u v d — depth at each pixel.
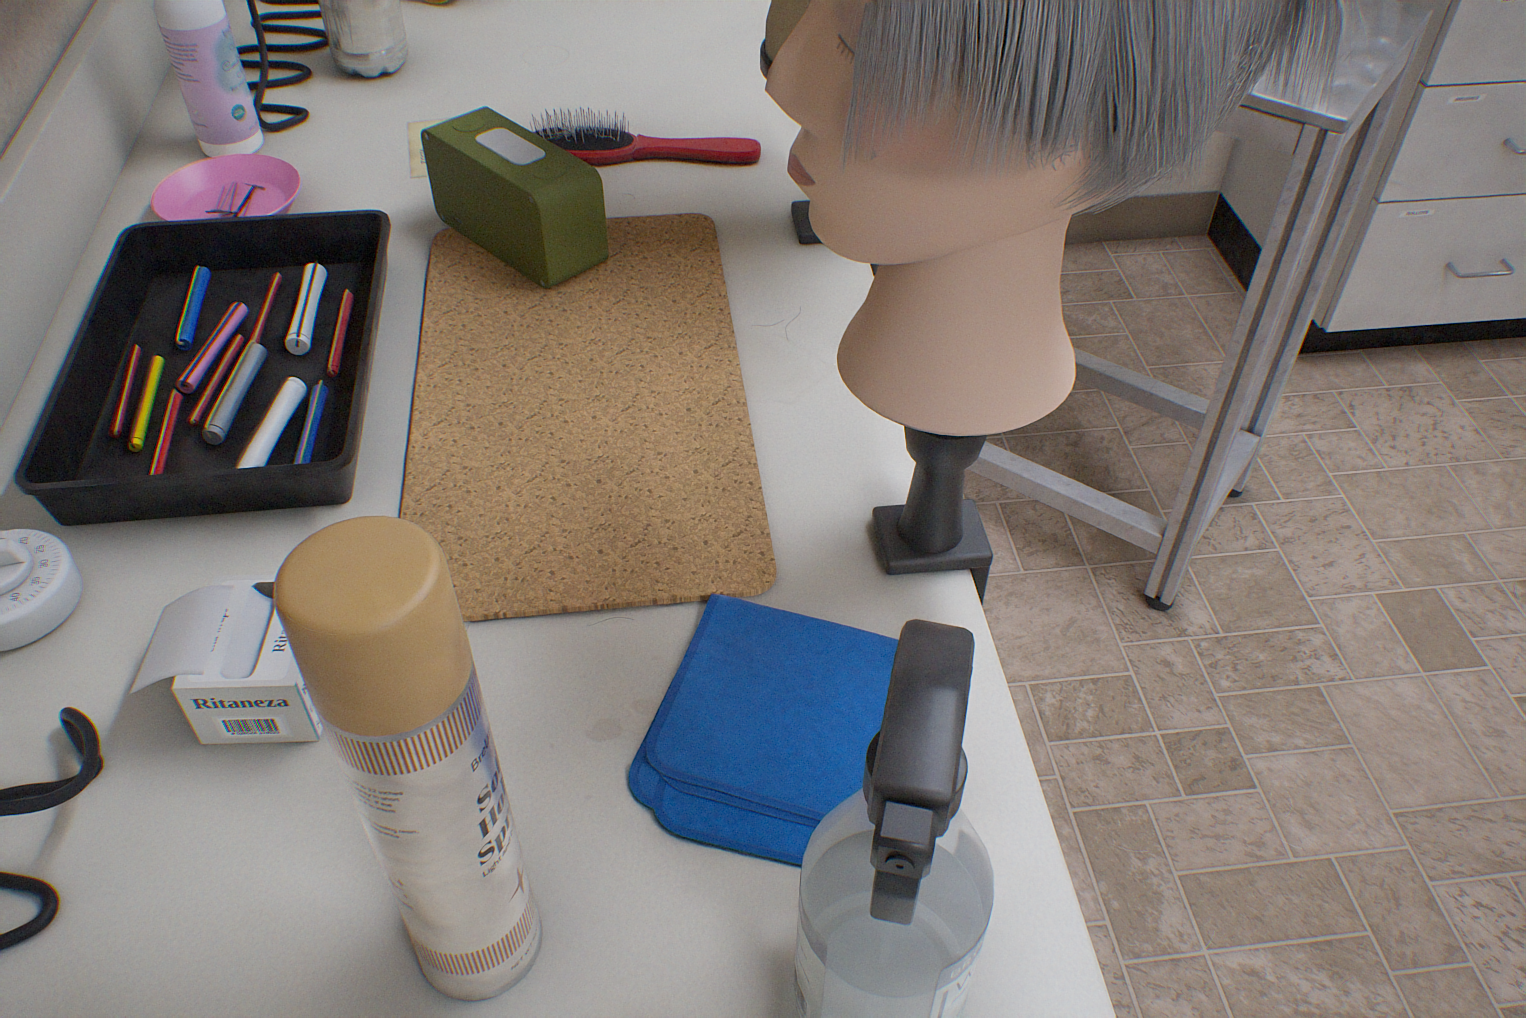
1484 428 2.117
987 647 0.670
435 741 0.406
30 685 0.646
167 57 1.136
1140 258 2.471
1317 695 1.716
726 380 0.820
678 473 0.757
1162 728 1.674
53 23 0.952
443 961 0.507
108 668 0.654
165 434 0.770
